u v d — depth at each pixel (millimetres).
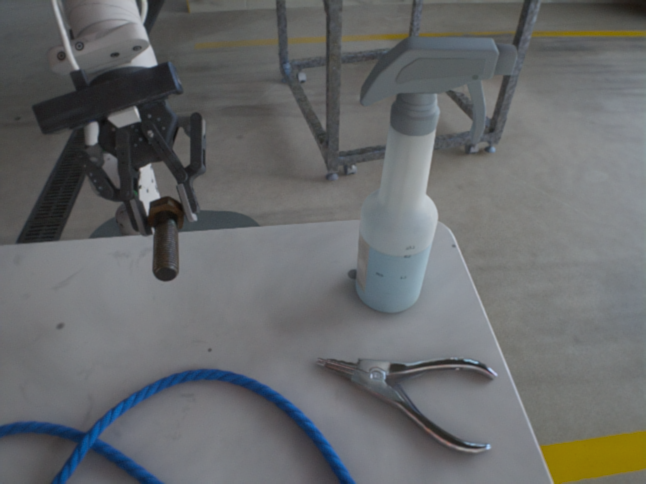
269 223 1631
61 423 382
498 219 1641
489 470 355
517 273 1463
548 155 1917
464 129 2056
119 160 446
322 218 1648
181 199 455
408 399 394
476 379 411
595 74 2461
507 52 289
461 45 292
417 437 375
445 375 414
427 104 316
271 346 437
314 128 1855
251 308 468
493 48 288
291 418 387
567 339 1289
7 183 1807
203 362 425
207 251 523
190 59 2586
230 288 486
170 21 3014
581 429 1107
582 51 2675
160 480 351
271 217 1653
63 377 413
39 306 469
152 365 422
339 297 477
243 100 2246
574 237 1576
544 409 1146
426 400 398
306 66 2318
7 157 1935
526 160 1892
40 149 1973
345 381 411
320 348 435
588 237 1575
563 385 1191
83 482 349
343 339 442
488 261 1500
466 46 291
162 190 1764
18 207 1703
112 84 378
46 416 387
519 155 1916
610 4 3298
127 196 450
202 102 2237
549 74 2451
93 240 536
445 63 294
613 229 1603
